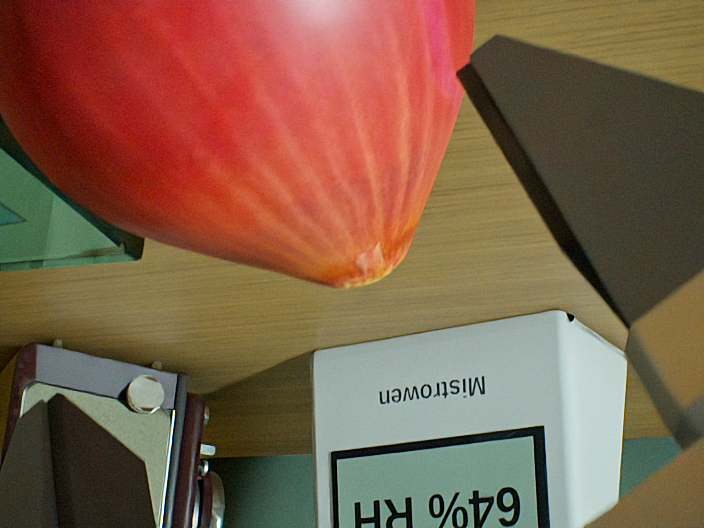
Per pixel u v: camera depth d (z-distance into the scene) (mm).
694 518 81
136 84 192
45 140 205
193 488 489
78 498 146
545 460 422
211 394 526
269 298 439
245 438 572
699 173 113
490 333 439
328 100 196
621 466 555
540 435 424
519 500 423
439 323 447
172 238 214
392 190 211
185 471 490
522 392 430
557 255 395
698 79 308
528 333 432
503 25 296
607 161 122
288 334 465
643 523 83
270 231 209
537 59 139
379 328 454
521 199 367
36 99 201
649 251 111
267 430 560
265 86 193
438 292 425
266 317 453
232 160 197
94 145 200
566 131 128
